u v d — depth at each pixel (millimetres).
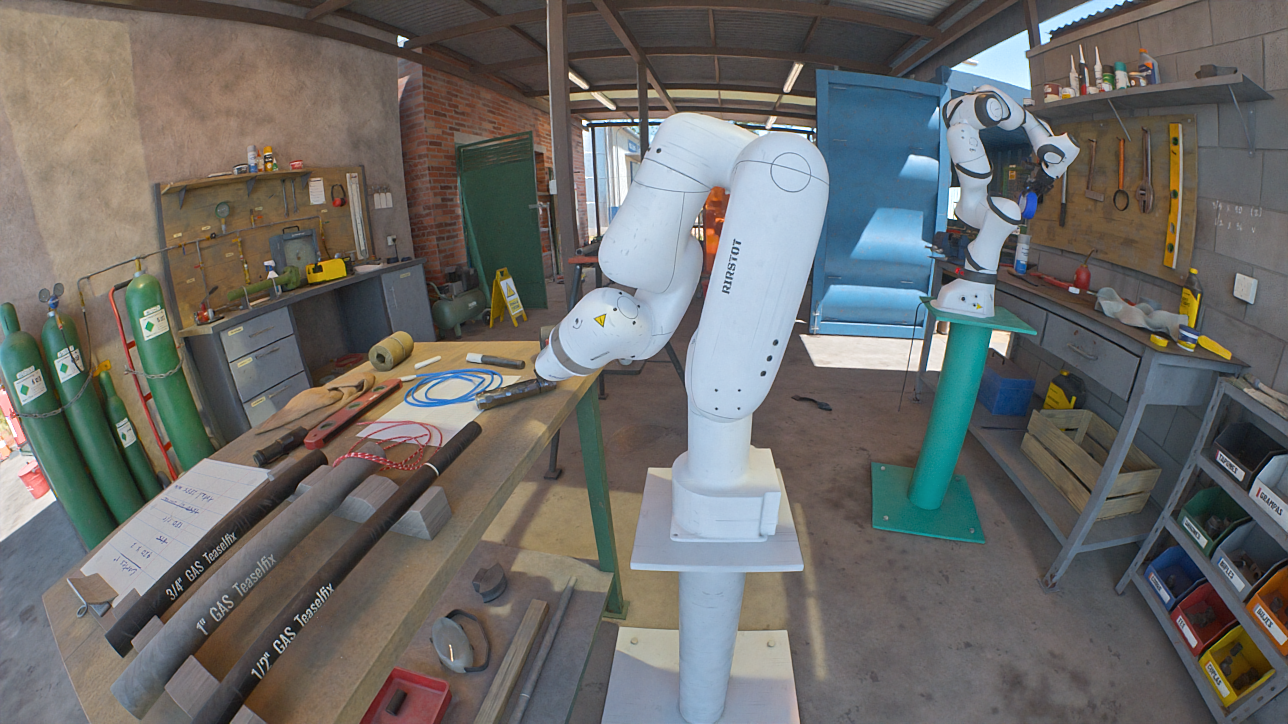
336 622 254
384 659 240
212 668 176
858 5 2412
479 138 4640
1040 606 947
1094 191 1256
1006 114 894
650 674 958
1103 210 1223
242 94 1600
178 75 1052
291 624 214
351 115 2660
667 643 1047
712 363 365
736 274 330
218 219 1712
